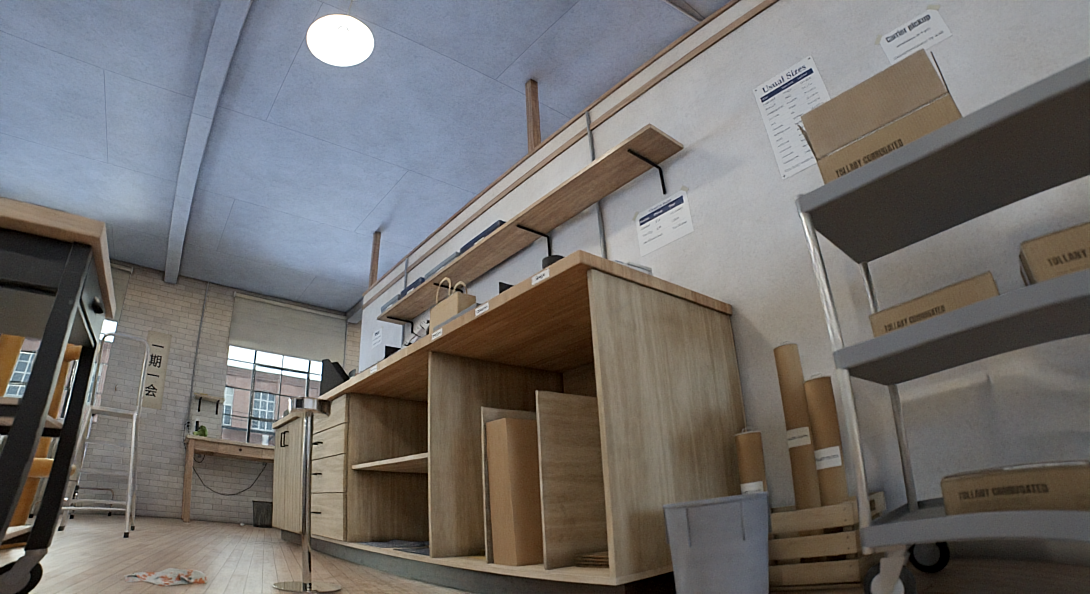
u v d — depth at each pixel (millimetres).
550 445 1502
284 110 3398
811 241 1052
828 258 1572
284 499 3386
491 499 1618
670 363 1502
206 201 4308
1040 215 1078
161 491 4742
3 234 911
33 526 1103
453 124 3734
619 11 2855
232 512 5186
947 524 712
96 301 1164
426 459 2015
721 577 944
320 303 6688
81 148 3384
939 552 975
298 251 5341
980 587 821
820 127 1160
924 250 1318
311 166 4034
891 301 1378
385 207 4696
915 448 1227
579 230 2591
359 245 5318
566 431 1558
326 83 3219
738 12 2042
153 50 2683
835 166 1121
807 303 1604
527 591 1395
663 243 2151
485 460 1680
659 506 1281
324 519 2629
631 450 1282
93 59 2662
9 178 3619
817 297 1579
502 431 1647
